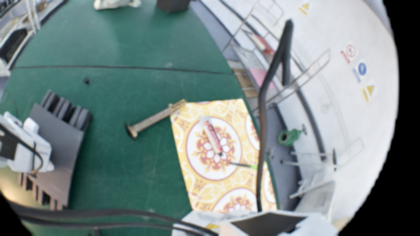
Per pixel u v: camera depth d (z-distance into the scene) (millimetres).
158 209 155
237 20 2709
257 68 1435
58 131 138
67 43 284
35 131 102
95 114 223
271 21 1862
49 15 1206
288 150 1415
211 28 2805
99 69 289
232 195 210
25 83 147
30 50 192
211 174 235
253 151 308
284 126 1647
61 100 175
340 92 760
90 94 242
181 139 267
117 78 296
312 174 881
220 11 3278
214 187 216
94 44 328
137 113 266
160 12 613
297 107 1467
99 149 187
